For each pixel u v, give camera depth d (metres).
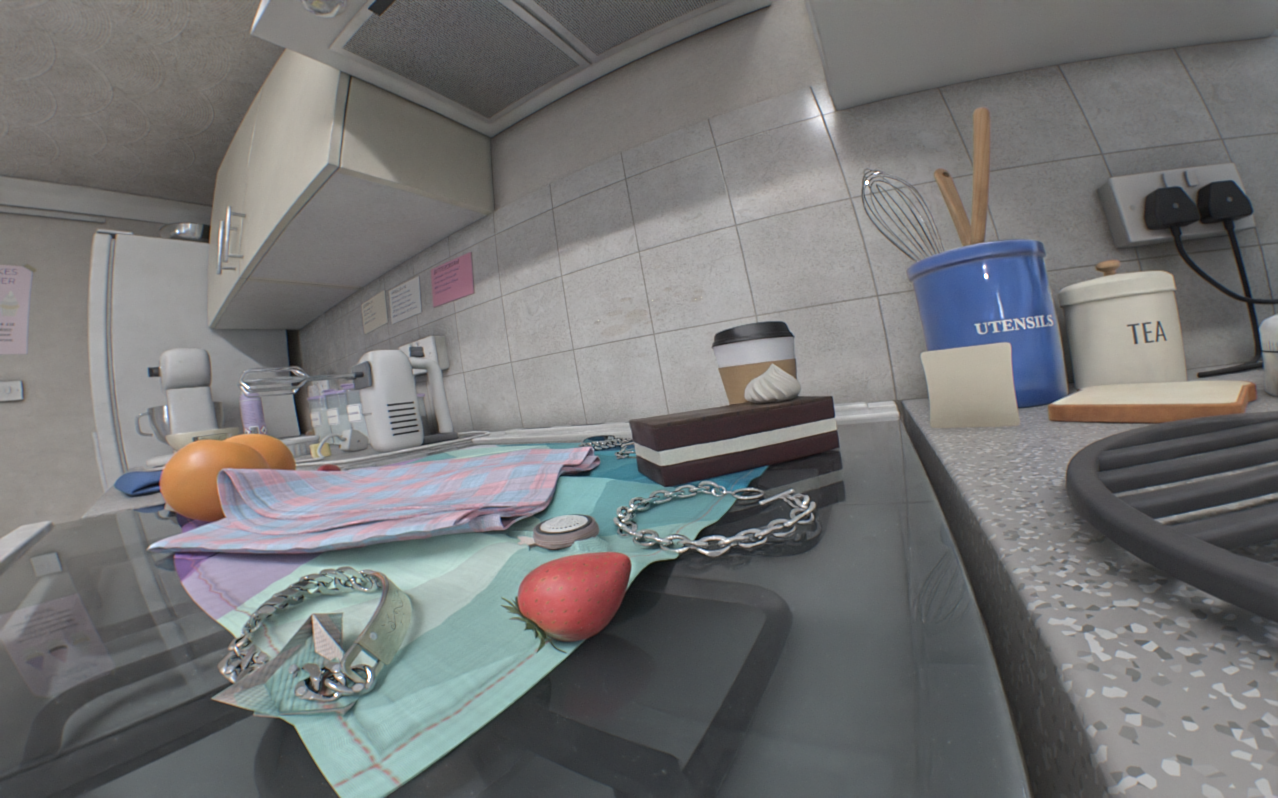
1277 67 0.178
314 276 0.839
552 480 0.211
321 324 1.163
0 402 0.692
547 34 0.466
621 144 0.589
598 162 0.603
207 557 0.133
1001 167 0.359
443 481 0.239
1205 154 0.247
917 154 0.400
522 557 0.121
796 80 0.455
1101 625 0.051
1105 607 0.055
